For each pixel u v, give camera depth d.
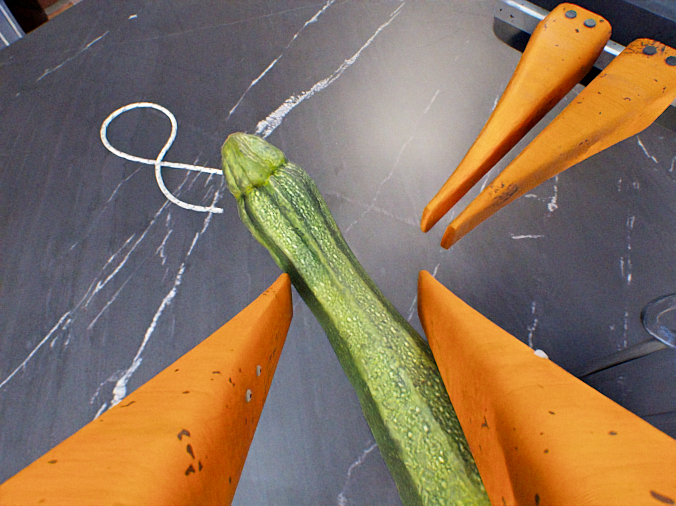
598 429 0.053
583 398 0.060
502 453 0.061
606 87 0.138
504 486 0.061
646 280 0.363
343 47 0.547
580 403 0.059
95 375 0.305
